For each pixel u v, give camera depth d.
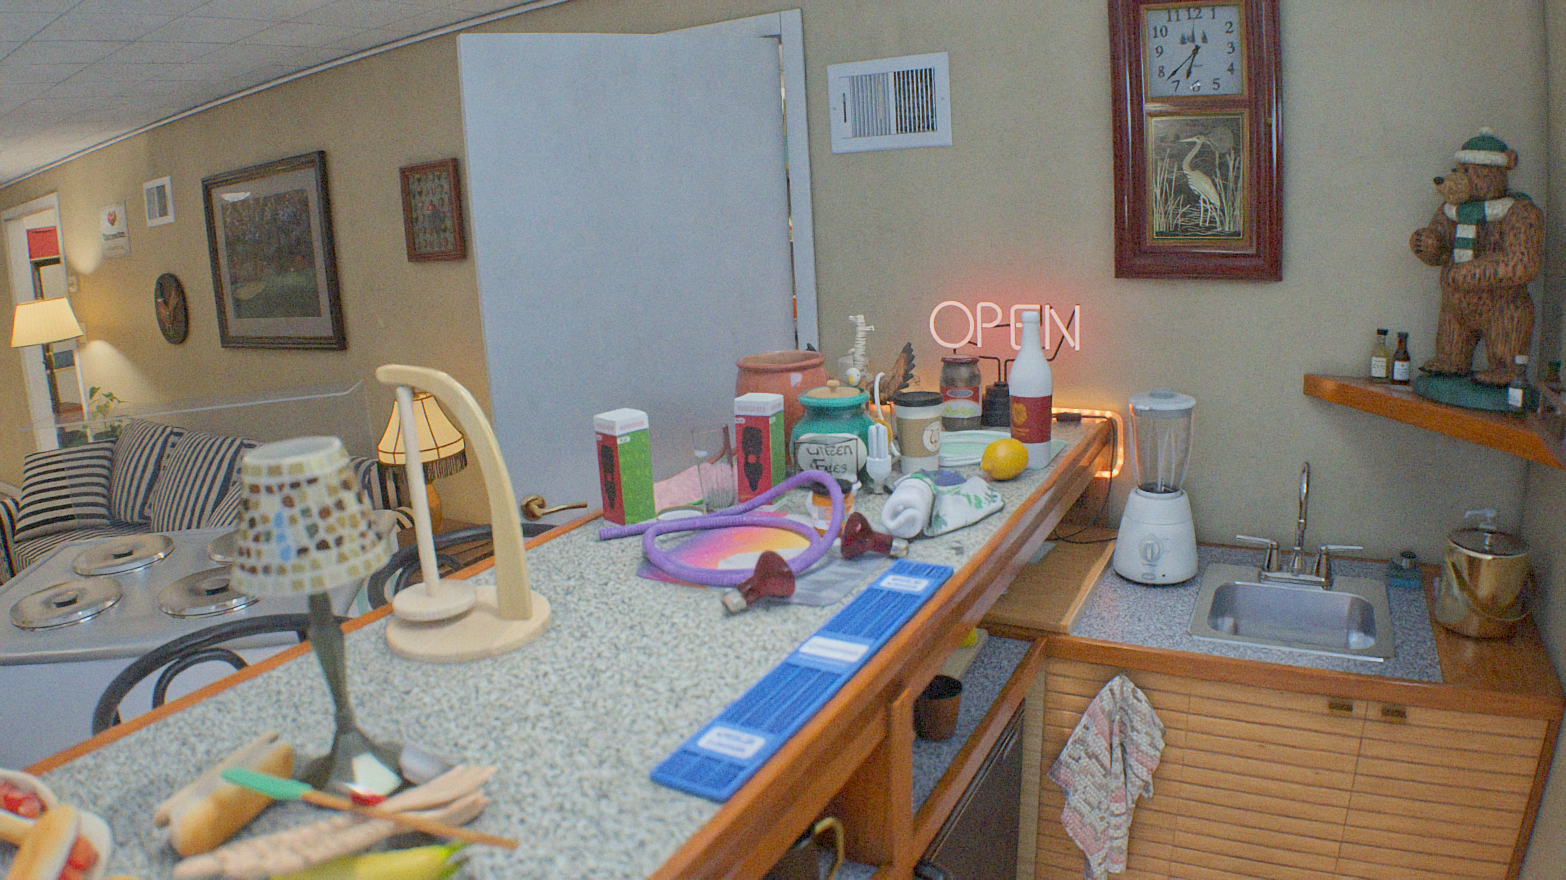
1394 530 1.881
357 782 0.840
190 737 0.950
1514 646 1.461
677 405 2.377
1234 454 2.031
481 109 2.007
